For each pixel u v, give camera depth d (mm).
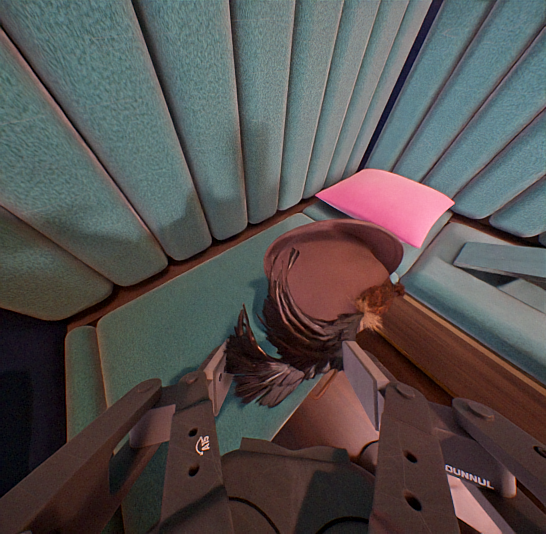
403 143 688
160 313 405
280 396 92
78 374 326
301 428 600
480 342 450
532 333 382
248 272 486
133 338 368
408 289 522
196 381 71
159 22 212
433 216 531
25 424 254
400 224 499
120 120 238
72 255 329
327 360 109
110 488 52
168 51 230
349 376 96
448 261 520
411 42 515
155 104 252
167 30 218
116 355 346
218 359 88
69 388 313
